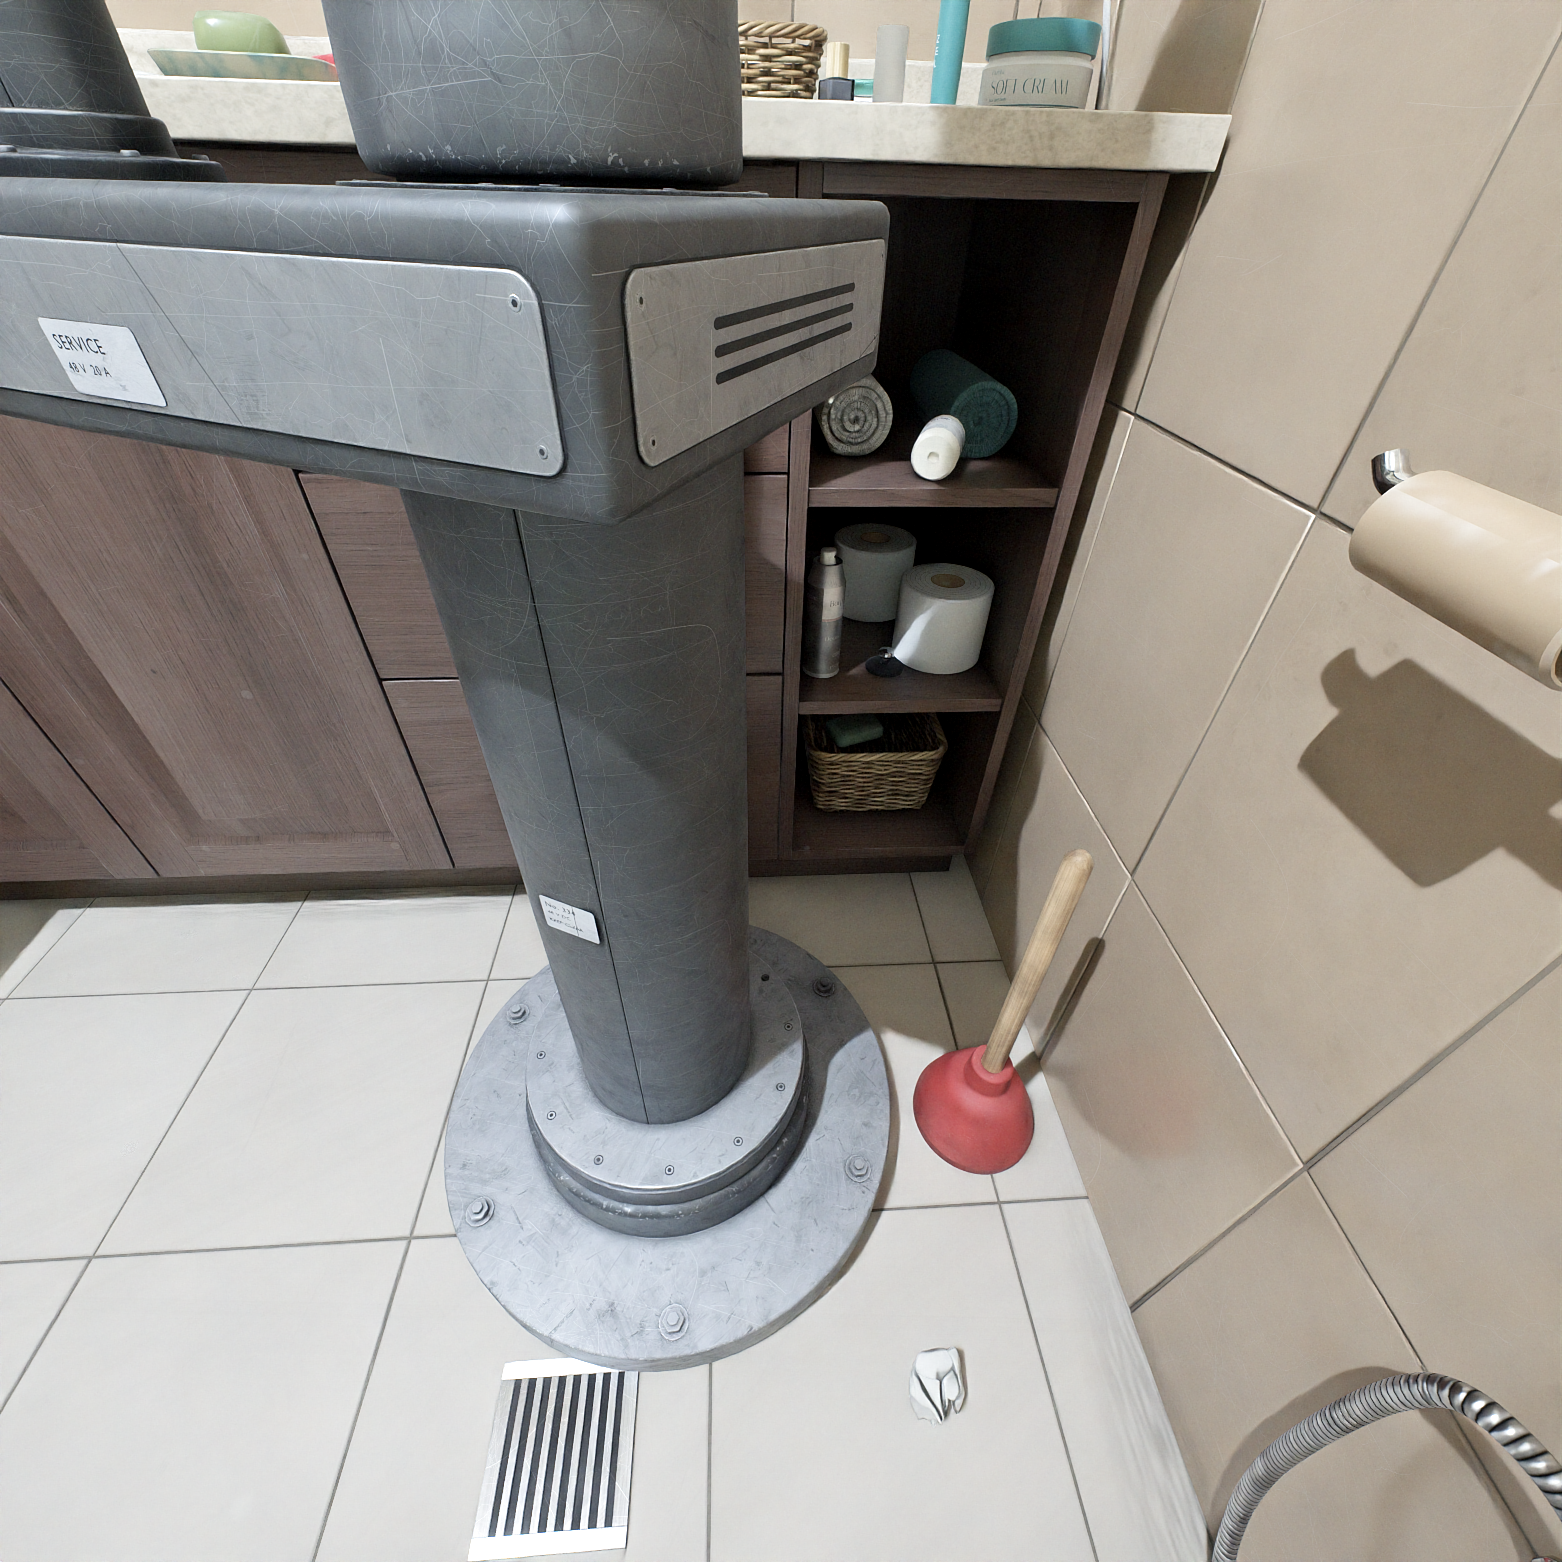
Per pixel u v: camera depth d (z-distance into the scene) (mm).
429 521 310
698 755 403
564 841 417
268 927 993
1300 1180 458
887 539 959
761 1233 668
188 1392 610
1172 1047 591
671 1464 583
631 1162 626
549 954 535
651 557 316
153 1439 587
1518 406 321
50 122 263
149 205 207
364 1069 837
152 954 954
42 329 253
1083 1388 625
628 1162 626
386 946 972
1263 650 479
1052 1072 822
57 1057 840
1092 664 709
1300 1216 458
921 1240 712
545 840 423
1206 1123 550
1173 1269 597
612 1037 559
